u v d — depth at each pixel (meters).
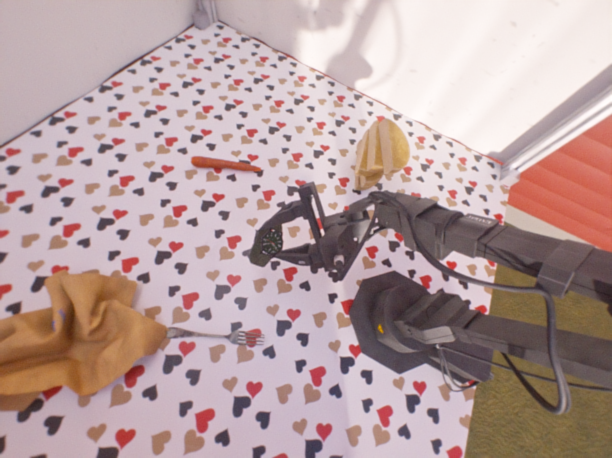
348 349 0.492
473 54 0.604
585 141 1.079
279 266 0.537
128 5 0.631
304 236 0.575
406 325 0.397
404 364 0.488
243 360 0.455
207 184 0.589
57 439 0.375
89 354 0.418
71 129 0.590
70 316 0.414
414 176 0.704
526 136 0.696
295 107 0.739
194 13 0.785
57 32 0.534
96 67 0.633
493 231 0.251
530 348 0.255
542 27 0.513
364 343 0.492
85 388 0.385
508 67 0.590
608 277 0.176
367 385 0.471
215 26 0.832
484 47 0.583
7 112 0.528
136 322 0.404
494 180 0.750
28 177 0.527
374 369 0.485
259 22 0.795
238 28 0.837
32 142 0.561
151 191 0.559
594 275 0.181
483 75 0.623
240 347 0.463
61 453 0.369
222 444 0.403
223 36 0.818
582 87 0.561
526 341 0.265
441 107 0.737
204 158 0.585
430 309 0.405
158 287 0.482
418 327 0.375
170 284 0.487
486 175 0.753
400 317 0.440
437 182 0.709
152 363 0.431
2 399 0.337
